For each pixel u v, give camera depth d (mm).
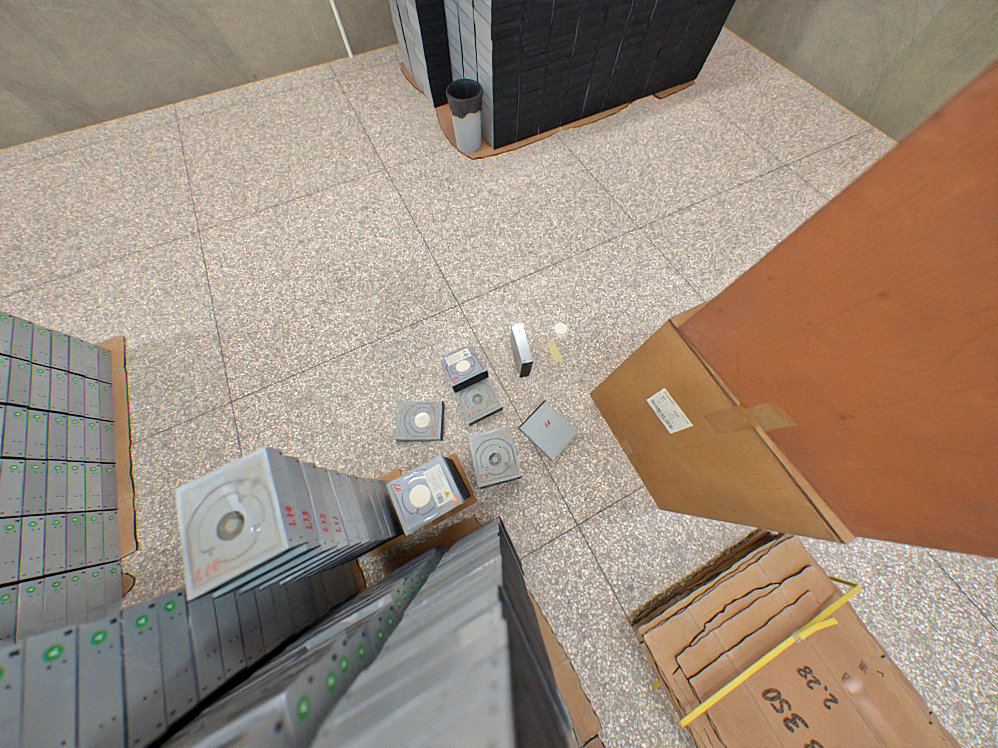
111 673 357
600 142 1612
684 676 743
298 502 482
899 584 893
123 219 1432
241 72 1773
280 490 452
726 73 1833
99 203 1471
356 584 892
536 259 1333
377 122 1683
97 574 856
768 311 416
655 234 1380
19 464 810
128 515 965
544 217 1422
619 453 1032
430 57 1517
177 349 1184
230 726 224
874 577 899
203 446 1049
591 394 1090
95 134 1659
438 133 1646
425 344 1186
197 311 1246
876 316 321
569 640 850
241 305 1255
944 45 1370
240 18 1611
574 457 1028
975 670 821
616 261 1326
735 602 796
